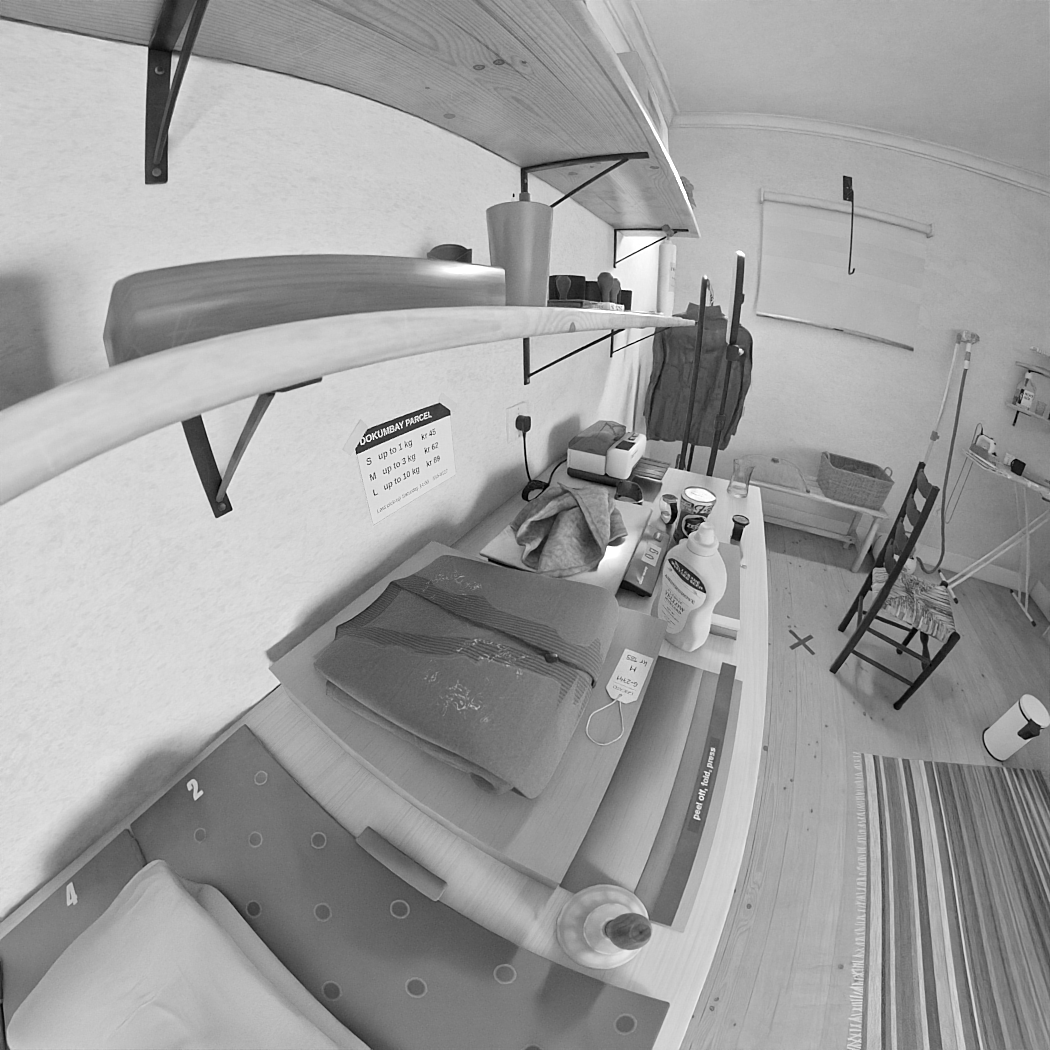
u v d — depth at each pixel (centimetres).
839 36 45.7
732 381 151.8
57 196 9.5
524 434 84.5
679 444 253.9
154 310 7.7
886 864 52.4
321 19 13.5
